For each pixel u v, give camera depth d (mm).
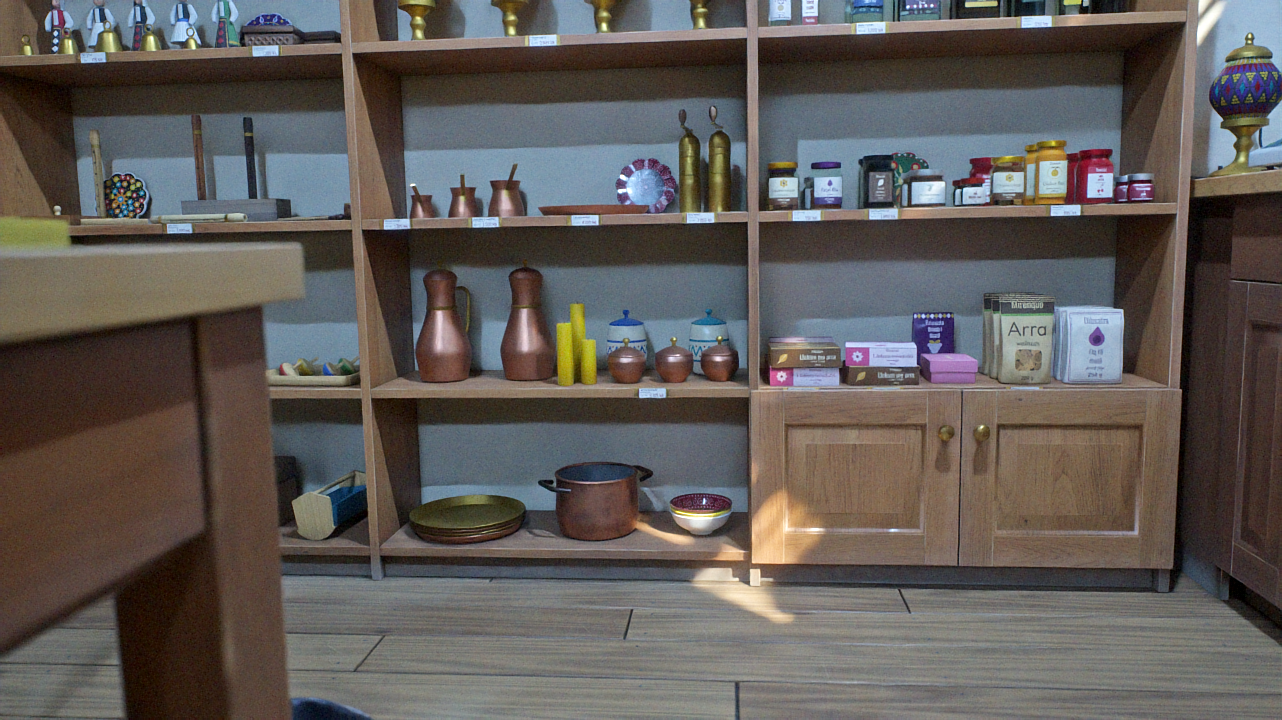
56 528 410
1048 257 2238
